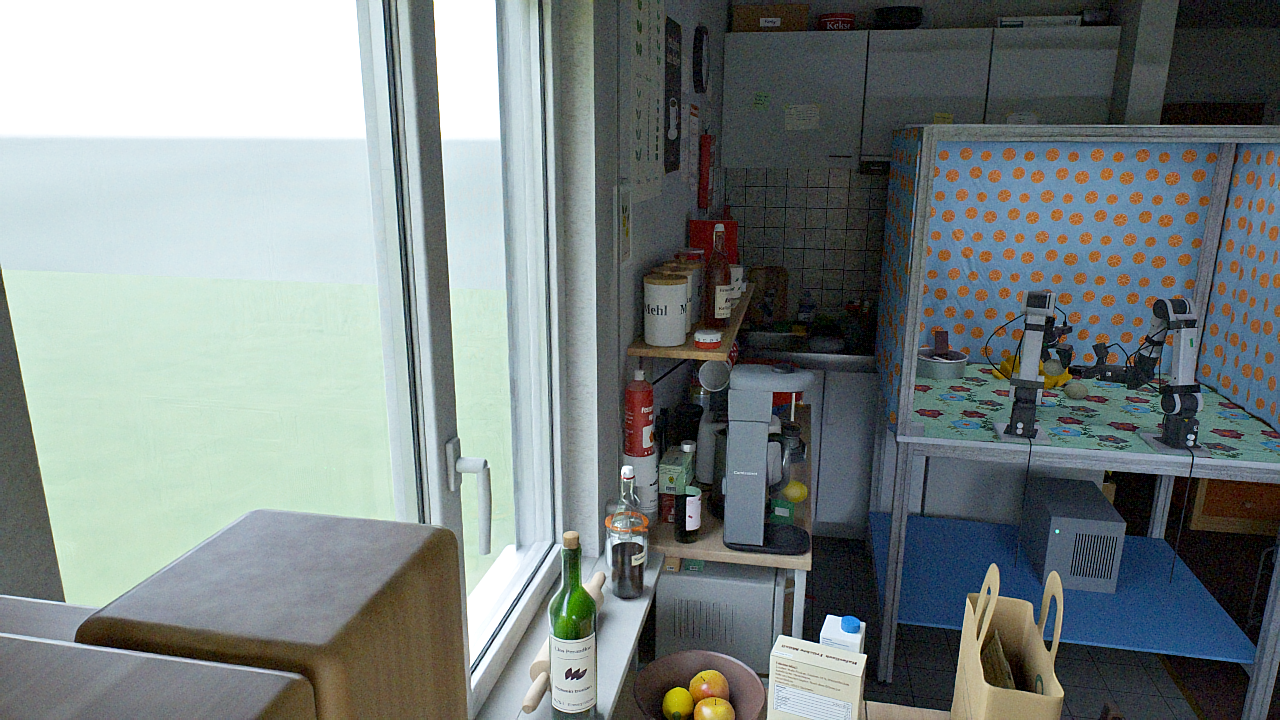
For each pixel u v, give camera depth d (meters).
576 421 1.730
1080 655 2.998
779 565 1.931
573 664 1.241
